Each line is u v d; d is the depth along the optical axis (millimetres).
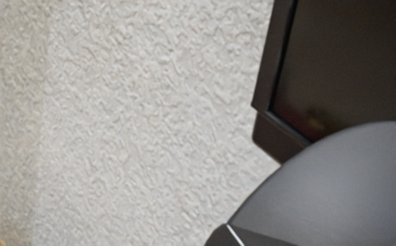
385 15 305
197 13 514
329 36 329
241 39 488
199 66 523
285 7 342
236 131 508
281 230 73
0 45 734
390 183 75
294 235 73
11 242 802
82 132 651
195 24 518
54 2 646
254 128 376
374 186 75
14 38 711
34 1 671
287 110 356
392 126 81
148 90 571
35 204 742
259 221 74
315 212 73
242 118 501
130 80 585
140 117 585
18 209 773
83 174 663
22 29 696
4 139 766
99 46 608
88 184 660
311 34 337
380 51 311
